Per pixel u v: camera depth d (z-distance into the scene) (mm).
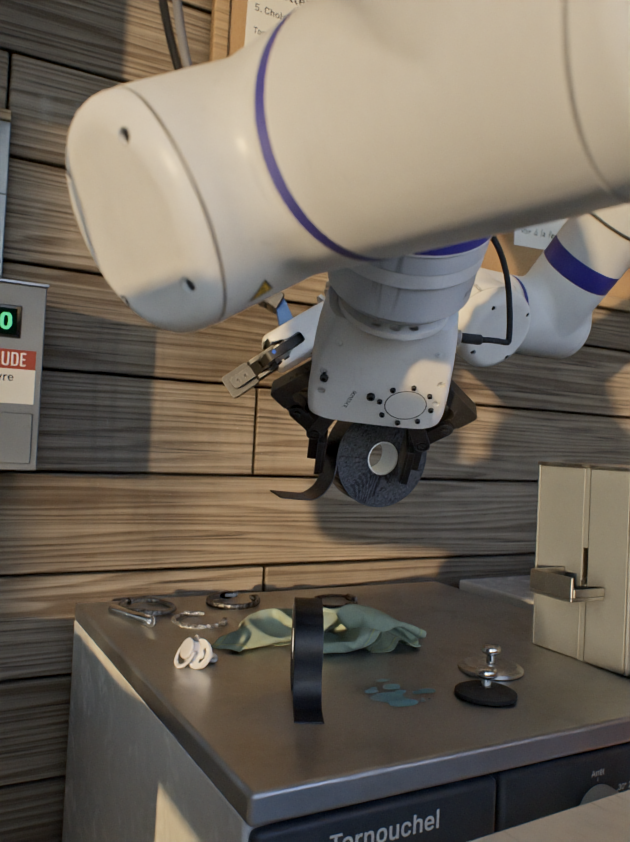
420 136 215
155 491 1088
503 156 204
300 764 535
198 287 284
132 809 713
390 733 600
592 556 825
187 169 262
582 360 1517
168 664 748
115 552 1060
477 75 192
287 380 551
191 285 286
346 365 510
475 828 579
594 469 830
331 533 1232
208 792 549
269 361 948
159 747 653
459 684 709
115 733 780
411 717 637
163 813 634
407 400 529
